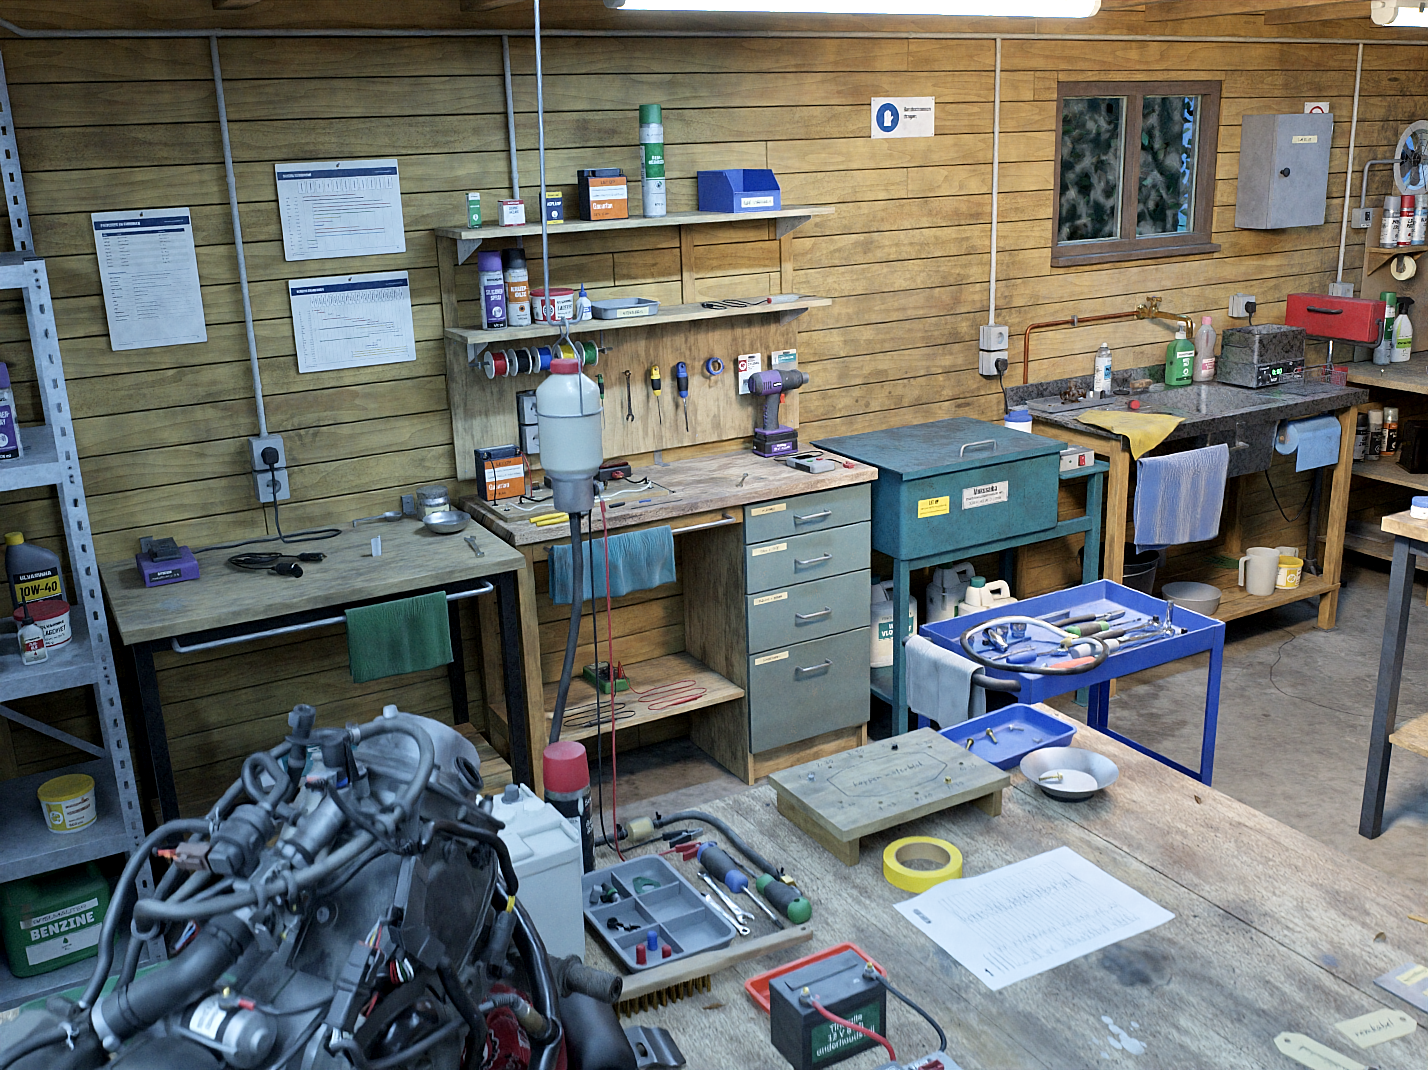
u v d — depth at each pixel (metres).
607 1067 1.407
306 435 3.396
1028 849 1.872
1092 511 4.142
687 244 3.787
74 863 2.902
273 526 3.409
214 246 3.180
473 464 3.613
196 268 3.164
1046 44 4.261
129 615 2.842
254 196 3.198
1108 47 4.390
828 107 3.921
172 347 3.186
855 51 3.921
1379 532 5.446
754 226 3.895
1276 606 4.682
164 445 3.231
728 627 3.814
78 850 2.899
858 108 3.972
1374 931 1.653
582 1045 1.410
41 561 2.999
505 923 1.227
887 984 1.435
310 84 3.199
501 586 3.196
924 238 4.206
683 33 3.616
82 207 3.020
